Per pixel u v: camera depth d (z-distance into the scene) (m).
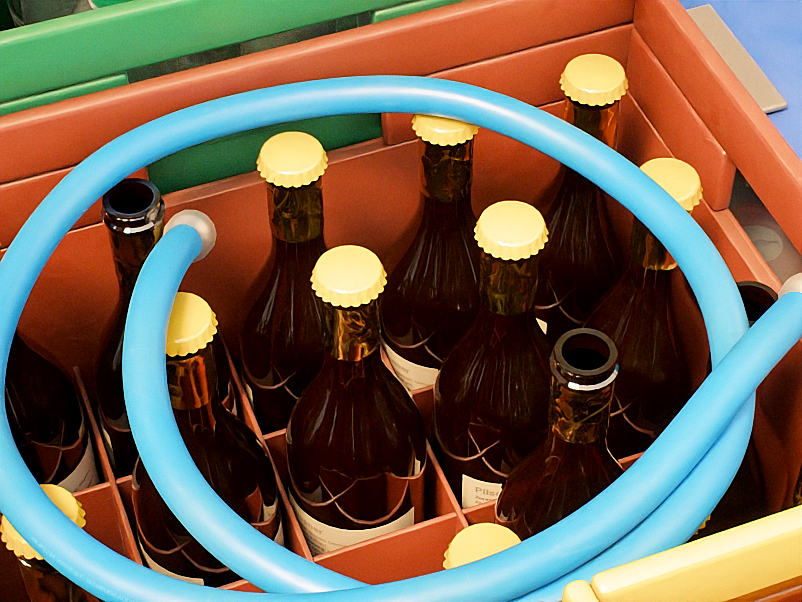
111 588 0.622
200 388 0.747
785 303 0.701
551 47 0.863
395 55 0.828
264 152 0.794
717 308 0.711
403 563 0.854
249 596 0.612
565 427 0.736
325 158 0.798
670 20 0.824
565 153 0.778
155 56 0.795
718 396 0.658
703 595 0.595
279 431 0.876
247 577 0.632
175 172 0.855
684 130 0.842
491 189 0.921
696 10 0.864
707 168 0.829
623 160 0.769
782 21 0.872
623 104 0.906
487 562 0.615
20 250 0.743
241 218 0.870
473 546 0.650
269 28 0.808
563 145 0.778
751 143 0.777
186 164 0.854
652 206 0.751
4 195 0.803
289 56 0.807
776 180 0.764
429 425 0.915
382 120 0.864
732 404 0.660
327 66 0.818
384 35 0.817
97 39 0.777
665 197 0.753
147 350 0.687
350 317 0.750
